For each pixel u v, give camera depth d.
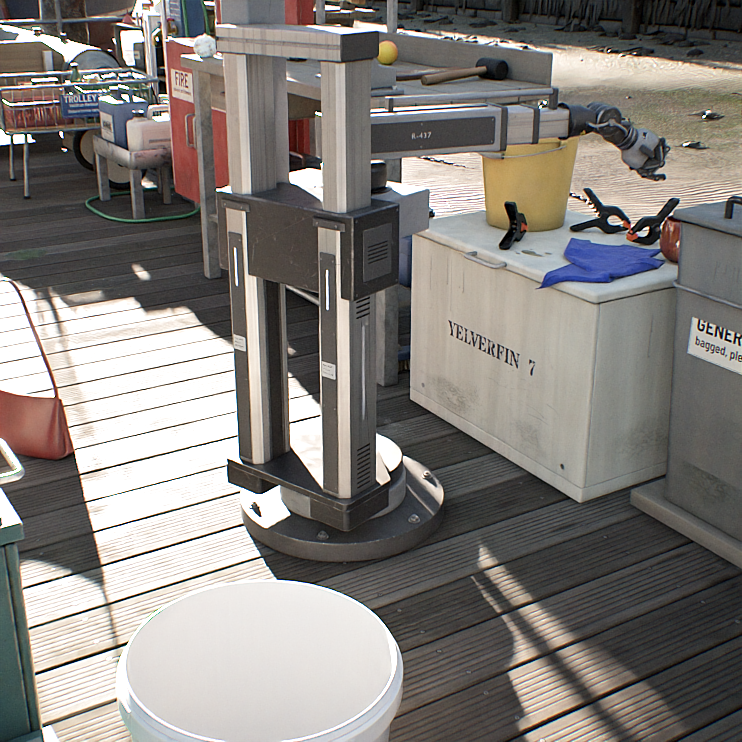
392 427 2.993
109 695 1.937
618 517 2.524
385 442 2.575
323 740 1.291
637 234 2.719
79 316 3.877
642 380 2.560
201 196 4.195
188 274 4.357
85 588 2.257
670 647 2.062
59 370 3.393
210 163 4.135
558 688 1.951
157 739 1.301
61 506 2.584
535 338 2.606
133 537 2.449
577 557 2.362
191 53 4.550
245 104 2.154
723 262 2.205
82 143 6.139
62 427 2.795
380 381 3.268
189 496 2.627
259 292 2.295
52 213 5.337
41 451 2.805
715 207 2.295
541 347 2.593
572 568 2.321
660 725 1.860
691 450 2.406
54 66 6.538
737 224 2.160
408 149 2.284
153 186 5.899
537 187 2.809
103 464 2.787
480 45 3.405
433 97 2.308
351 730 1.312
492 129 2.339
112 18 10.081
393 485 2.458
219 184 4.566
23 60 6.435
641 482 2.682
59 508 2.577
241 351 2.347
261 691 1.663
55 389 2.766
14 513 1.341
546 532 2.462
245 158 2.194
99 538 2.445
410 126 2.268
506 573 2.304
